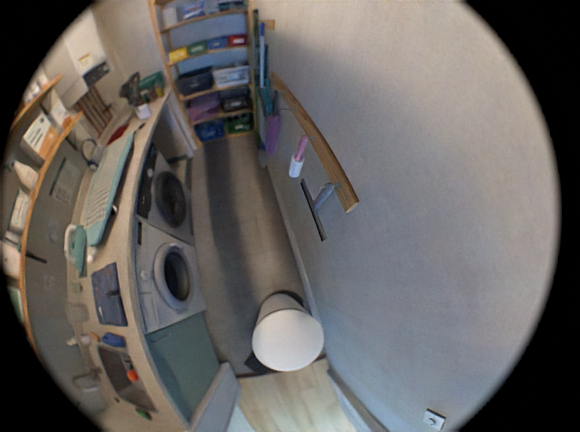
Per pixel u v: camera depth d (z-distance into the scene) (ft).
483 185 0.281
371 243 1.239
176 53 2.398
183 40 2.513
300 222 3.433
